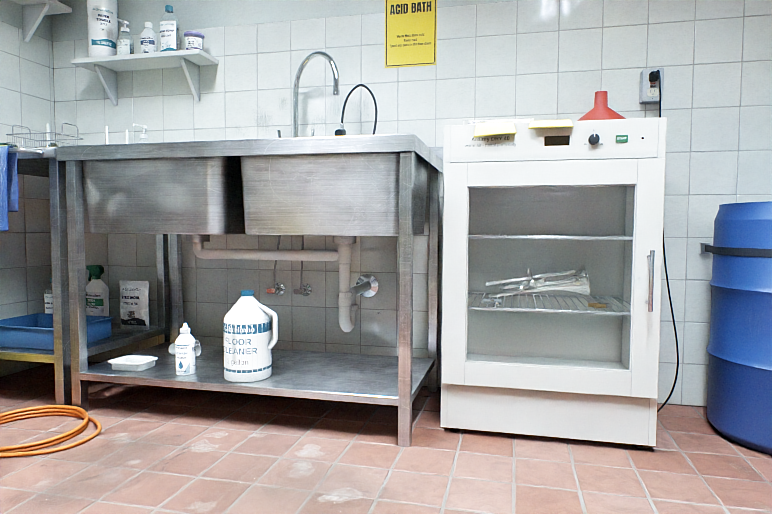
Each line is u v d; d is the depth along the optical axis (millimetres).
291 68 2210
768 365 1477
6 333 1914
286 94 2221
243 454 1494
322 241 2219
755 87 1832
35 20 2296
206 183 1671
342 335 2220
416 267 2134
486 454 1506
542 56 1984
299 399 1980
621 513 1193
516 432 1602
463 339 1602
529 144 1551
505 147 1566
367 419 1775
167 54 2169
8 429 1666
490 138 1575
